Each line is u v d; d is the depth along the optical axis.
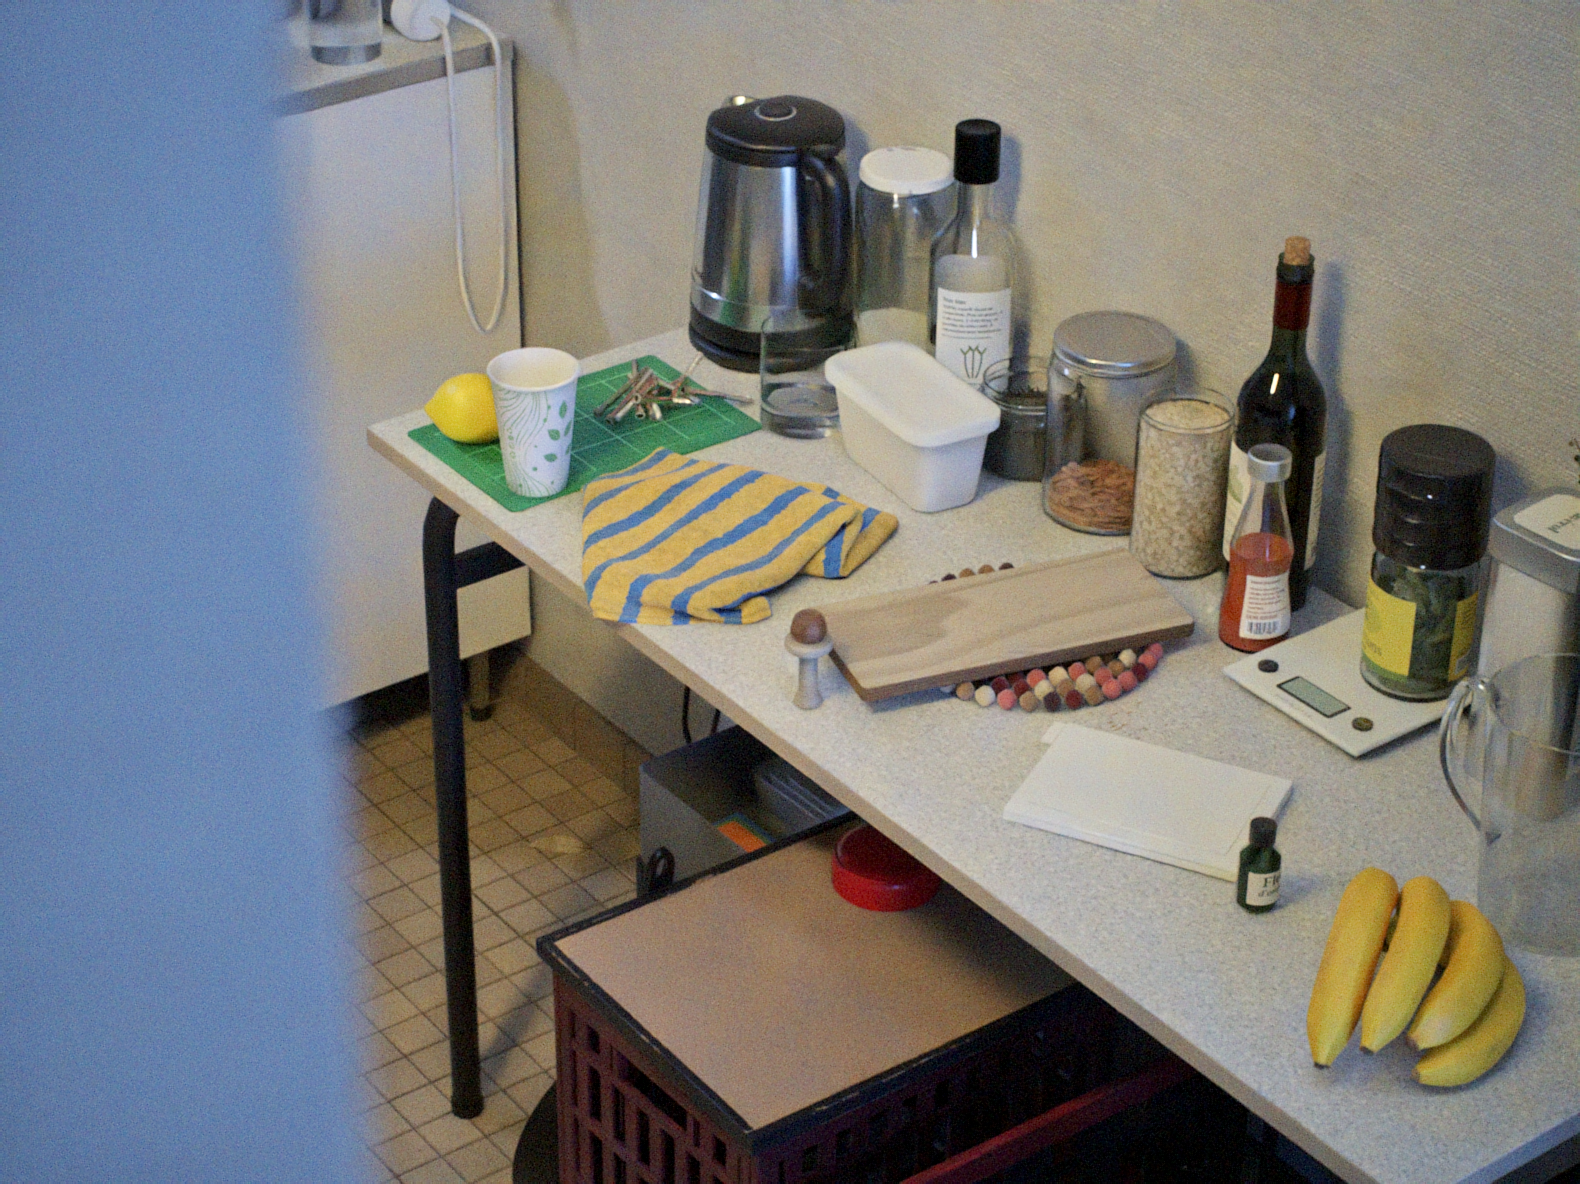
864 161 2.920
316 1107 0.209
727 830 3.219
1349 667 2.560
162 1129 0.201
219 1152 0.205
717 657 2.599
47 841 0.187
